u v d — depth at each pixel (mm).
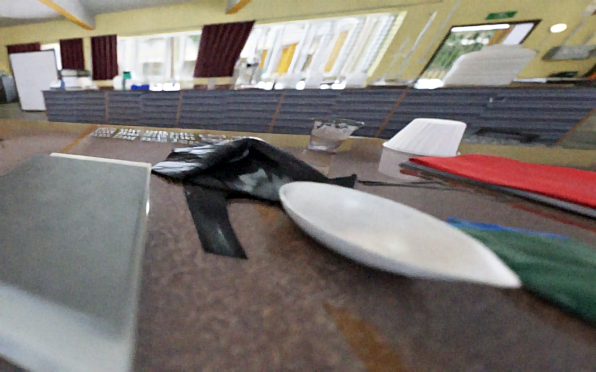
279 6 4403
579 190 311
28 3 4632
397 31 4018
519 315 170
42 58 4513
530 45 3590
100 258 134
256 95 2418
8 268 129
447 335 159
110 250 140
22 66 4778
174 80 5401
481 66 1906
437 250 205
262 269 217
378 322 169
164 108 2851
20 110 5514
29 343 109
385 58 4237
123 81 5769
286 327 167
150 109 2924
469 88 1831
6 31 6808
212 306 184
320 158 479
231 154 422
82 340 110
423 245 215
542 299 181
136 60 6045
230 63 5113
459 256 191
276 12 4461
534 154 463
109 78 6241
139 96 2890
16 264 132
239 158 451
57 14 5517
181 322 173
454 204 307
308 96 2260
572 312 166
